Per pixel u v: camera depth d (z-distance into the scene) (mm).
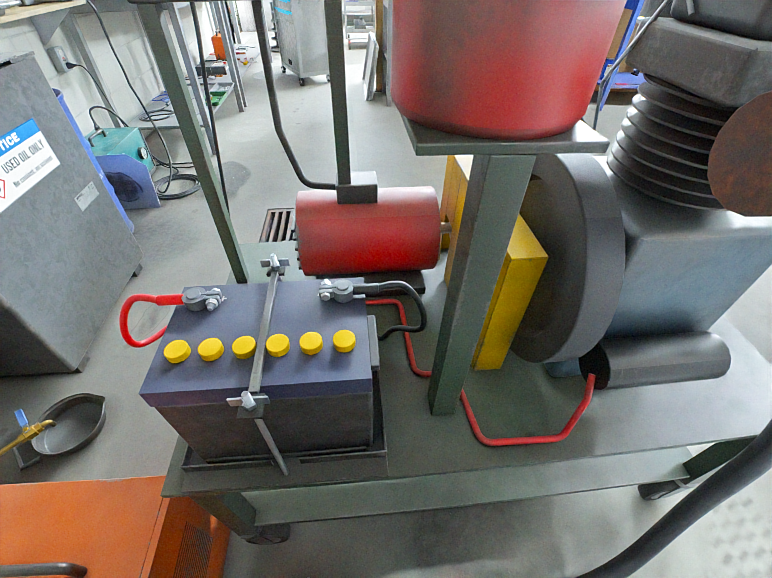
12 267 902
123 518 567
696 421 584
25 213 948
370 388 421
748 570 787
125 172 1769
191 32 3420
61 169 1080
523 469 803
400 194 712
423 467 531
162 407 412
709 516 870
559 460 543
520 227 518
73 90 1878
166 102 2533
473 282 378
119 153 1831
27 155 959
